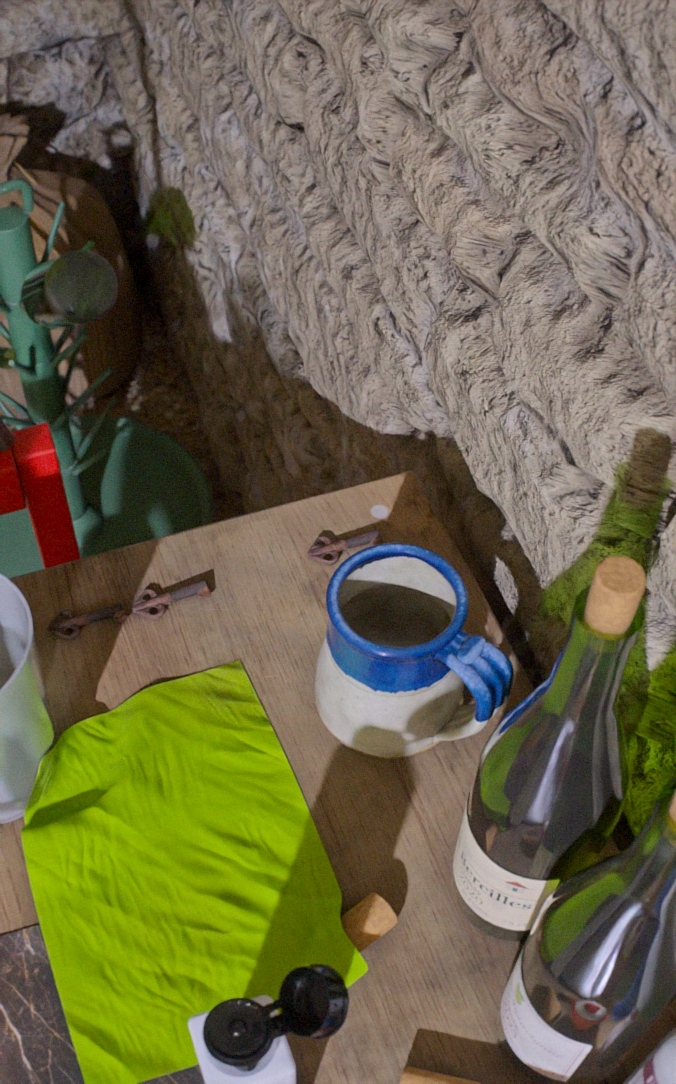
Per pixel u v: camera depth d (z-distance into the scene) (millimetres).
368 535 903
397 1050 681
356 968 685
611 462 656
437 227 801
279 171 1168
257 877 745
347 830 768
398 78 779
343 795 783
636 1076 583
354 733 784
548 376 693
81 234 1879
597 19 530
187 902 732
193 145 1533
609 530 717
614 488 666
